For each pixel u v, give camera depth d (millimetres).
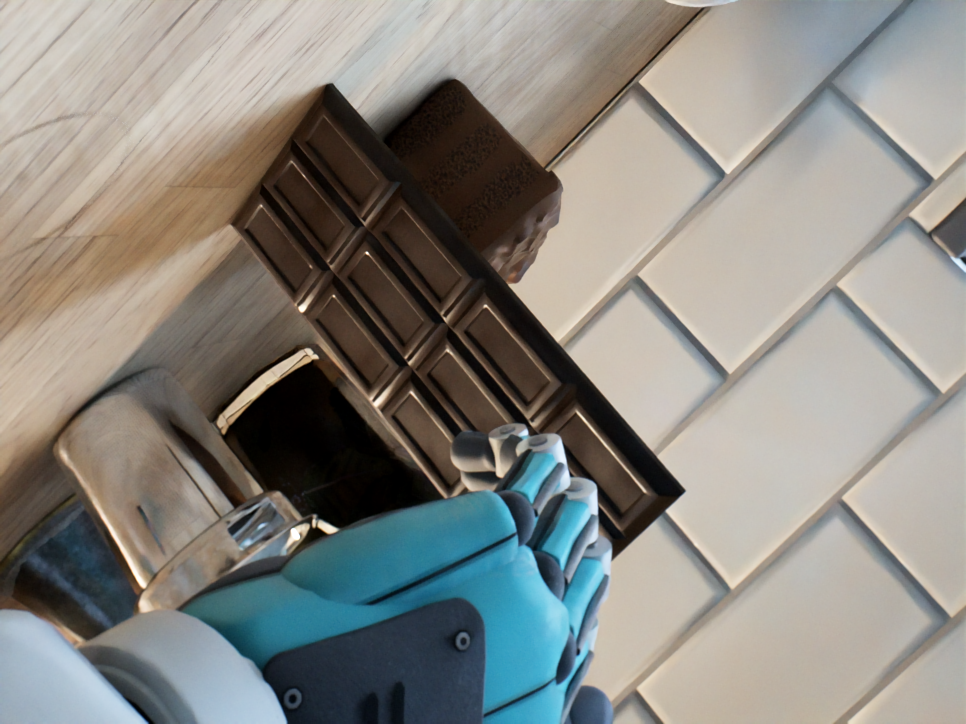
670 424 677
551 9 528
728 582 656
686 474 670
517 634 213
